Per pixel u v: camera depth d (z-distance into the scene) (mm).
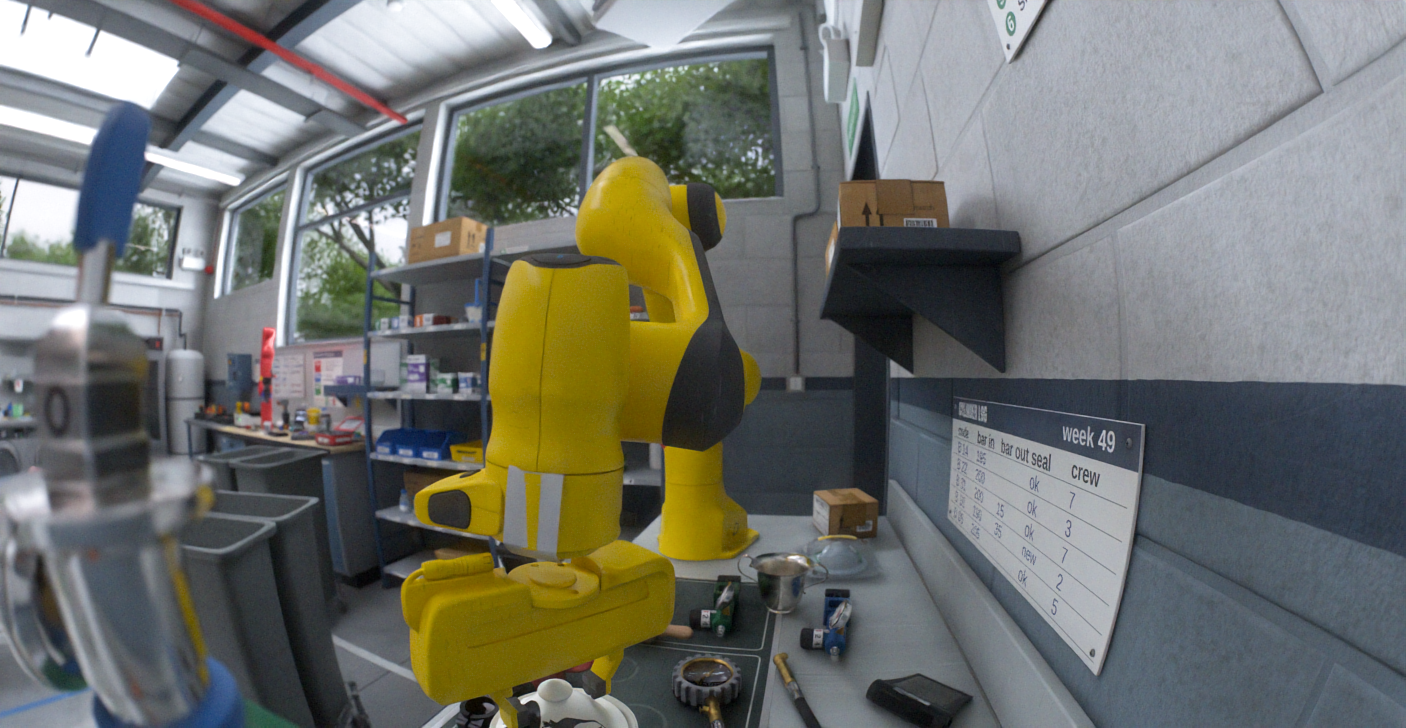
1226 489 151
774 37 2278
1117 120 229
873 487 2074
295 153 3117
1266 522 116
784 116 2279
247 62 1758
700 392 341
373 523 2311
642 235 476
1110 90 226
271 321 3123
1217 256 157
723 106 5752
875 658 500
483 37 2372
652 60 2522
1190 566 174
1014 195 434
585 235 502
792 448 2284
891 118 1010
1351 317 65
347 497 2238
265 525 852
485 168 6493
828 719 395
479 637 241
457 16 2116
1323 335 84
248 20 1458
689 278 437
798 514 2274
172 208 2898
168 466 56
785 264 2285
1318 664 53
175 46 1113
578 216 512
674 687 445
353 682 1129
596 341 266
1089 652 251
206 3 1101
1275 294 115
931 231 450
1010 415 468
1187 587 170
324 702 938
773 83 2383
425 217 2747
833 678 468
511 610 255
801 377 2262
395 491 2632
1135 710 181
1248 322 138
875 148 1261
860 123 1510
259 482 1470
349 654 1574
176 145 2030
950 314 506
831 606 623
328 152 3027
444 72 2662
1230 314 152
